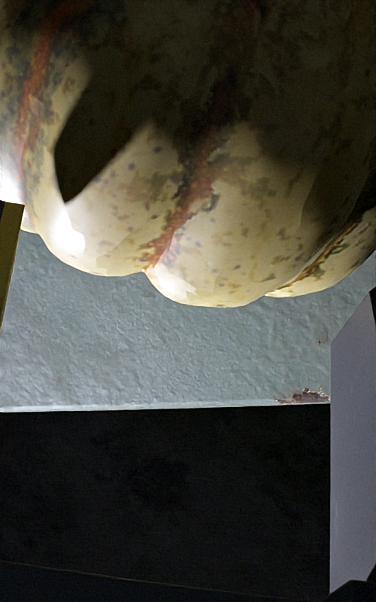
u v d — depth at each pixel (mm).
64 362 269
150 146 132
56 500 1718
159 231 143
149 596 83
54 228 146
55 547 1772
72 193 139
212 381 253
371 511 125
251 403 252
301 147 133
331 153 135
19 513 1770
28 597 80
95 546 1730
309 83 130
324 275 163
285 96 130
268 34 128
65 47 131
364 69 133
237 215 139
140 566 1709
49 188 141
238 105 130
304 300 232
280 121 131
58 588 81
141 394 263
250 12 128
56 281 258
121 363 261
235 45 128
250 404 252
